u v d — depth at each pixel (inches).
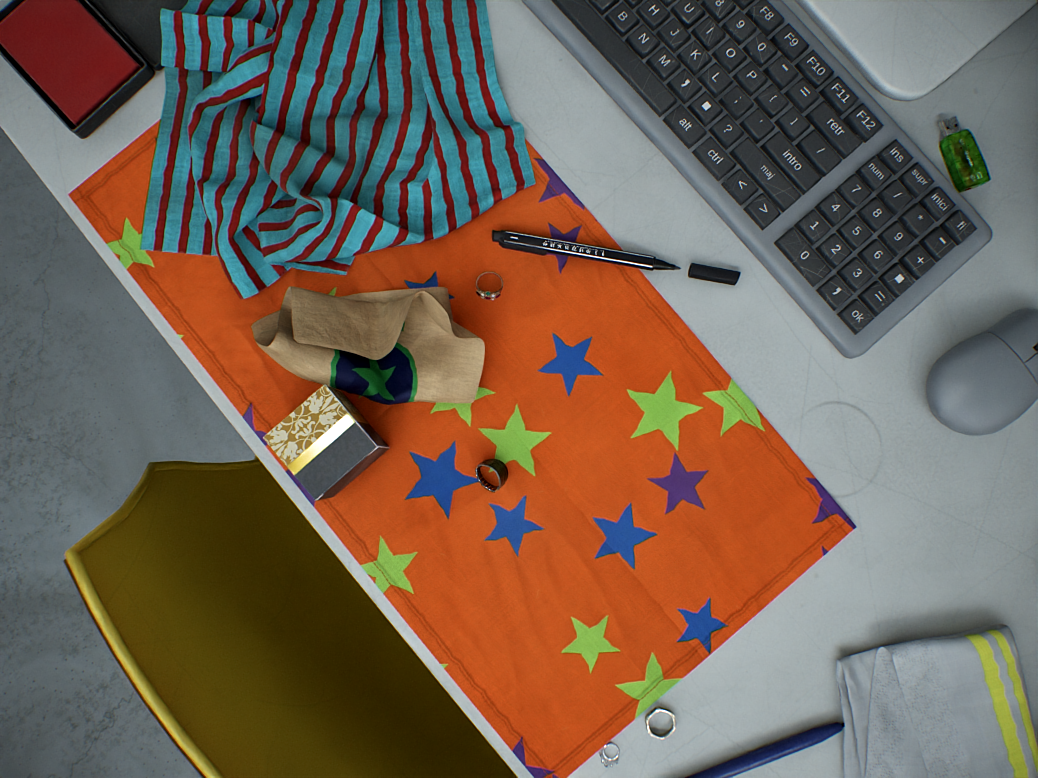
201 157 21.46
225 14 22.08
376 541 21.20
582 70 22.26
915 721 20.63
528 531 21.21
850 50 21.91
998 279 21.81
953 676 20.47
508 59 22.28
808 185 21.13
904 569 21.19
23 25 21.79
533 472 21.32
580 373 21.54
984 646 20.24
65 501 50.21
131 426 50.59
